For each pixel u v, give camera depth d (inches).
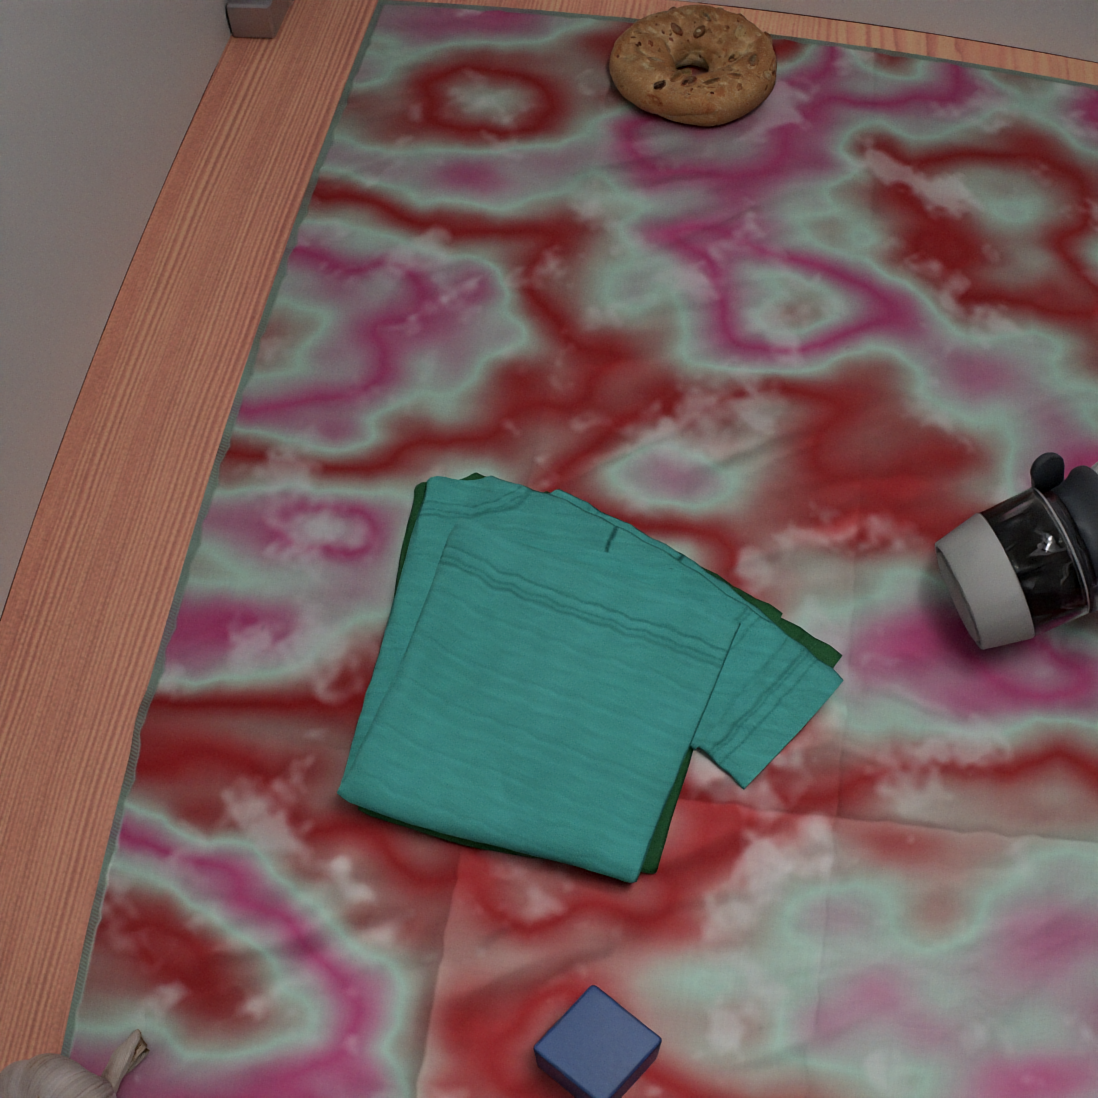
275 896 22.53
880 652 24.51
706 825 23.08
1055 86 31.11
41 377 25.28
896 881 22.63
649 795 22.68
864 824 23.09
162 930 22.23
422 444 26.46
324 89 30.94
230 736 23.64
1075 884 22.53
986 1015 21.55
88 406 26.98
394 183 29.49
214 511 25.83
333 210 29.16
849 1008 21.67
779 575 25.21
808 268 28.39
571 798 22.37
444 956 22.08
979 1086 21.01
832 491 25.99
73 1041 21.31
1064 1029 21.39
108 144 26.42
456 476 26.15
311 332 27.68
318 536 25.59
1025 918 22.28
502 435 26.55
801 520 25.71
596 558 24.71
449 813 22.34
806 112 30.48
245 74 31.26
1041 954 21.99
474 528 24.60
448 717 23.13
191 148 30.17
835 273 28.34
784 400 26.90
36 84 22.88
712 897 22.55
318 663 24.45
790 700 23.92
